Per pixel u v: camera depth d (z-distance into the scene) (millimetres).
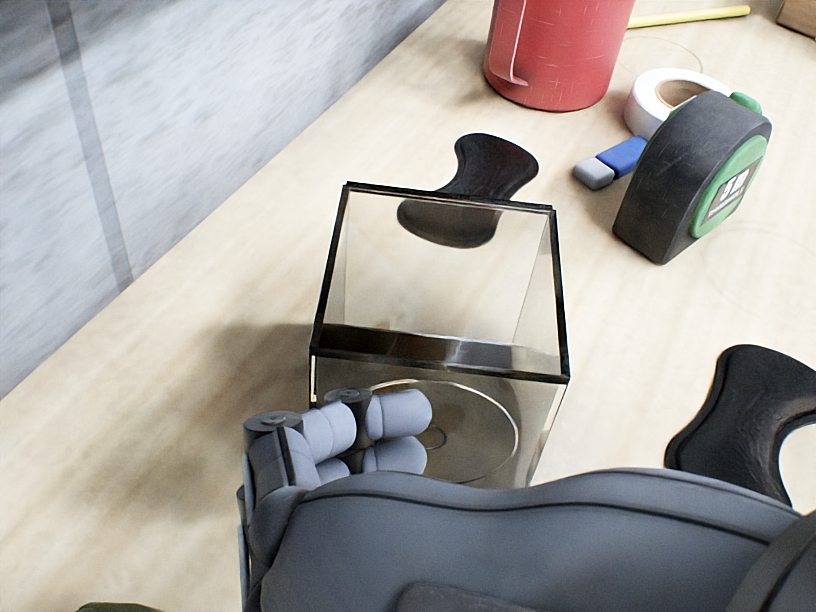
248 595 146
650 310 357
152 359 312
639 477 106
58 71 257
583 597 97
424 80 473
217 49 329
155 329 323
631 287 367
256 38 352
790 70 524
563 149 437
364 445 185
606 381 326
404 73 476
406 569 110
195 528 266
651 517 98
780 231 406
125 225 319
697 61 520
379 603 111
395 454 193
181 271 346
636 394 323
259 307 336
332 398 185
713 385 329
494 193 398
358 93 456
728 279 377
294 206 383
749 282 377
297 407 303
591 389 323
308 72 407
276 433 162
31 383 299
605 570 97
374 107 448
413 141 429
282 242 365
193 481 278
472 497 115
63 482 273
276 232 369
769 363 334
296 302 340
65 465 277
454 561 108
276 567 125
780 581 80
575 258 377
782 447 312
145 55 291
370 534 115
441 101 459
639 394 323
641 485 104
